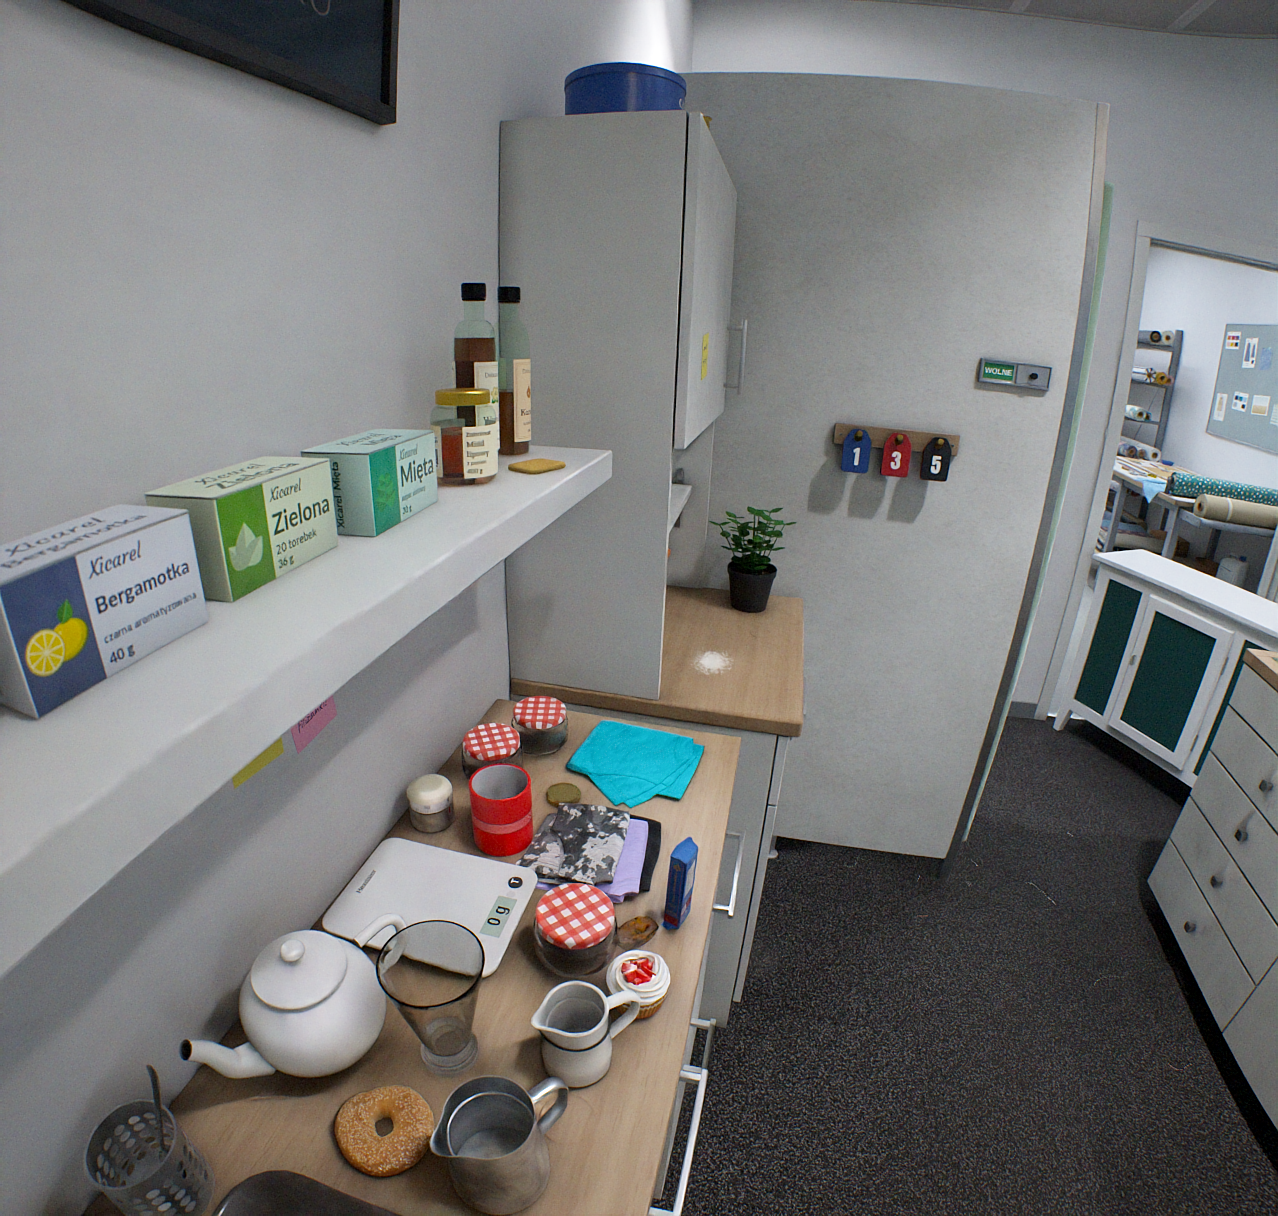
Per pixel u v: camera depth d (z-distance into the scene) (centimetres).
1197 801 161.3
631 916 76.7
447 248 85.4
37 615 27.0
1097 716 256.6
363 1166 45.6
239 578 42.0
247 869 61.2
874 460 159.2
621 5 138.1
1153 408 520.5
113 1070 42.9
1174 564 243.7
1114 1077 127.5
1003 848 209.5
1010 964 164.8
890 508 162.3
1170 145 194.2
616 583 115.7
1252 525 311.9
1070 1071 131.3
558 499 76.2
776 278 149.8
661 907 78.2
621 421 105.4
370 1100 51.1
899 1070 138.1
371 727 82.7
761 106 136.3
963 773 182.7
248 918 61.4
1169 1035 135.2
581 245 97.0
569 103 95.0
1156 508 510.4
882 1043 145.5
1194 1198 99.8
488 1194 42.7
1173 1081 123.3
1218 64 178.9
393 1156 46.3
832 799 195.8
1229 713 153.2
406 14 65.0
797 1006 156.9
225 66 44.0
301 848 70.0
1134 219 208.3
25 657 26.4
